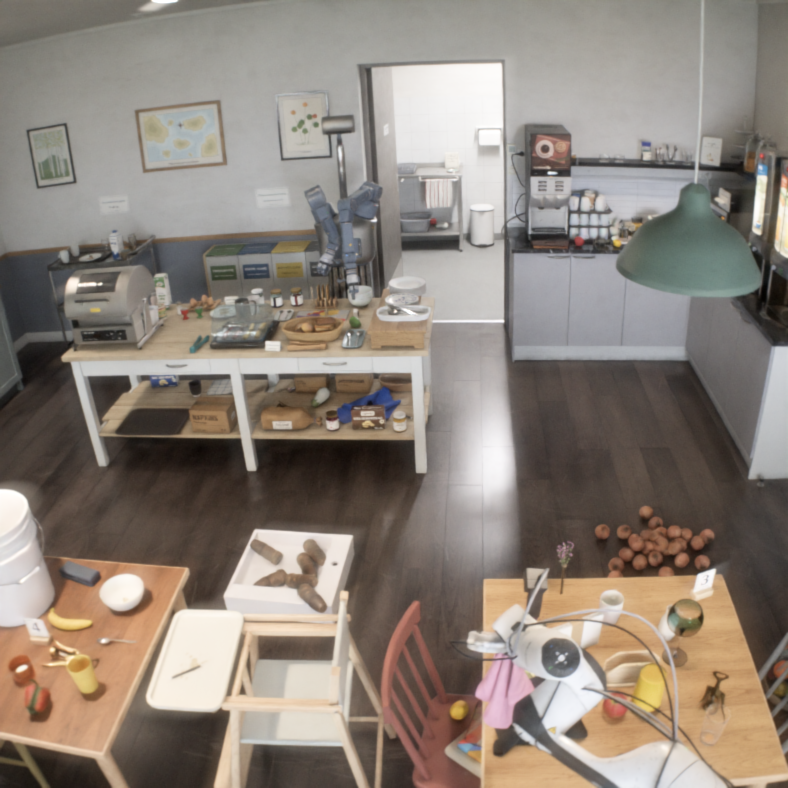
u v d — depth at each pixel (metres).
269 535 3.614
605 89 4.931
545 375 5.205
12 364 5.334
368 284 4.691
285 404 4.521
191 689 1.967
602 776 1.069
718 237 1.265
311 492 4.093
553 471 4.136
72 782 2.408
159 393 4.756
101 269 4.037
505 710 1.552
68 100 5.317
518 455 4.308
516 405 4.842
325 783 2.434
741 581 3.191
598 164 5.007
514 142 5.201
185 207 5.684
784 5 4.036
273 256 5.504
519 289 5.126
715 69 4.743
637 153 5.127
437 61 5.098
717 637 1.992
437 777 1.966
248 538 3.749
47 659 2.047
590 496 3.899
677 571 3.307
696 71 4.772
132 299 3.975
